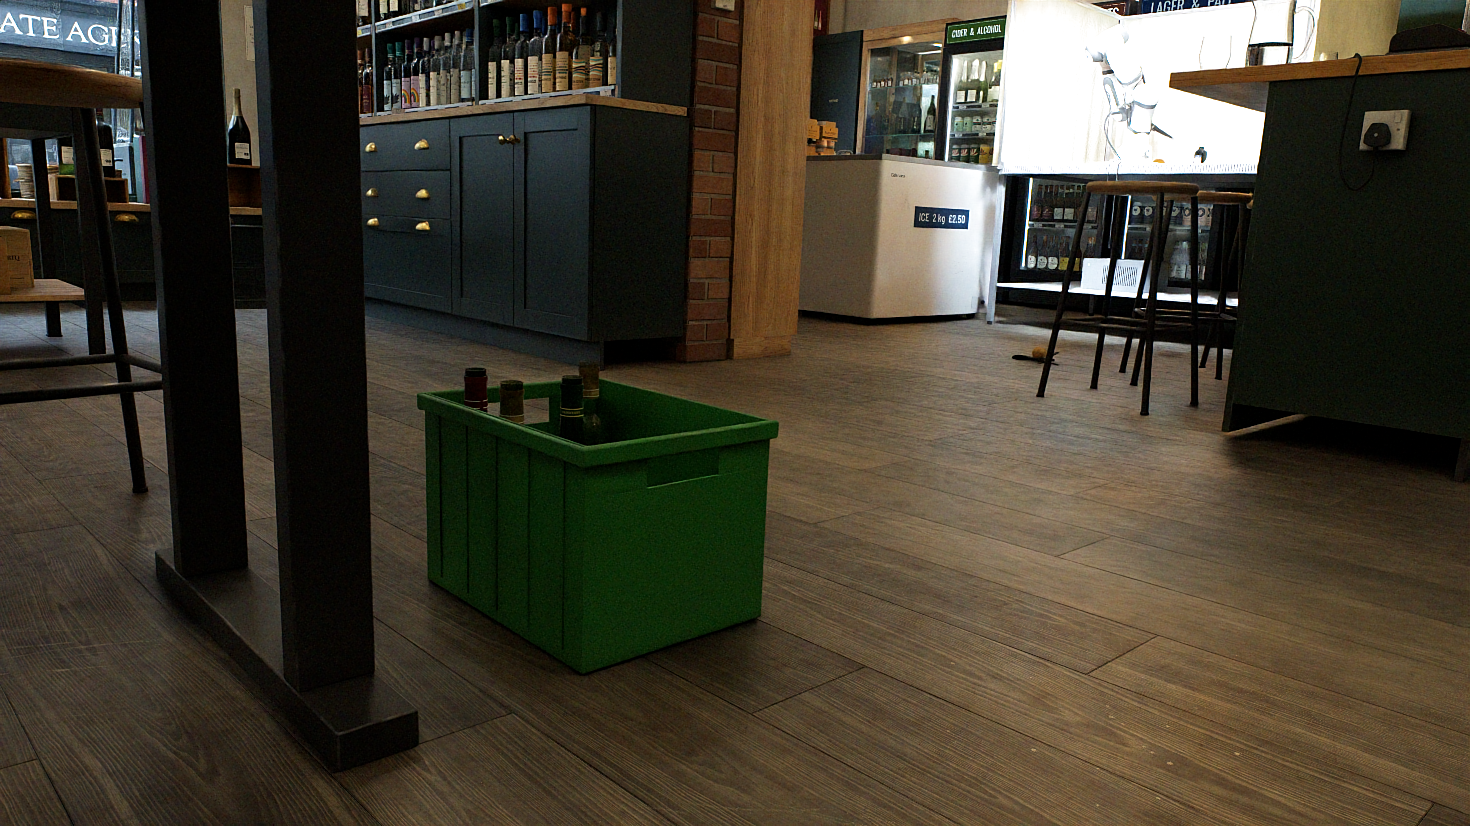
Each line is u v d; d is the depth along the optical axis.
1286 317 2.528
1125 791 0.957
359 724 0.941
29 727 0.988
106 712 1.023
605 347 3.997
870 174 5.178
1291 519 1.925
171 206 1.203
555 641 1.178
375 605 1.325
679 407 1.409
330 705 0.975
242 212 5.190
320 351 0.953
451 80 4.110
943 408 2.957
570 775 0.944
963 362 4.002
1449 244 2.263
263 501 1.762
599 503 1.118
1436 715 1.140
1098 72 6.195
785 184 3.834
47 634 1.197
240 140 5.303
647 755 0.985
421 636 1.236
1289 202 2.496
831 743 1.022
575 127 3.268
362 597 1.024
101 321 3.119
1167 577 1.566
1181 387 3.577
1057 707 1.121
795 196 3.881
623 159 3.313
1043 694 1.151
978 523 1.812
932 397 3.142
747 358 3.852
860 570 1.539
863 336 4.787
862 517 1.818
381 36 4.564
